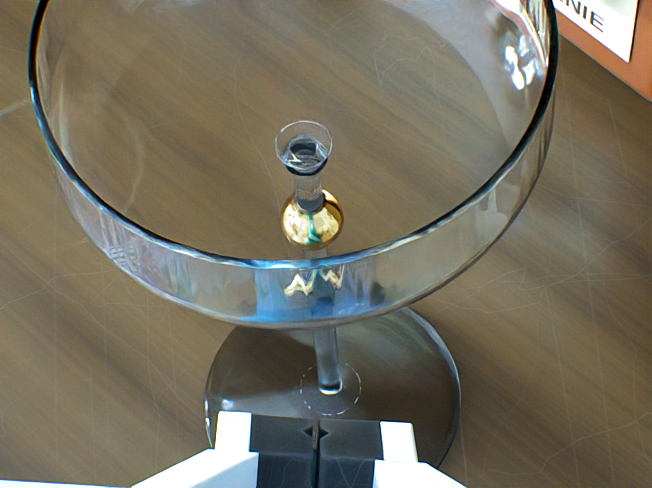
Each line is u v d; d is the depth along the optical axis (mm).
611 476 483
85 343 512
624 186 529
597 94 546
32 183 540
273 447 270
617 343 503
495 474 485
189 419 498
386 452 271
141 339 511
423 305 512
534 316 508
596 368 499
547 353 502
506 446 489
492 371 500
